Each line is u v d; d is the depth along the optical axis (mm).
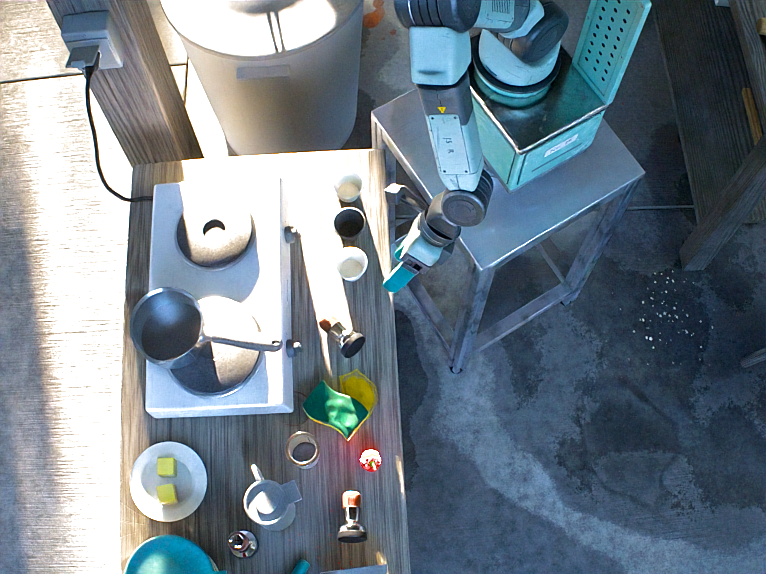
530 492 2416
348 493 1593
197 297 1654
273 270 1678
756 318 2607
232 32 2042
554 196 1809
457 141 1264
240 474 1627
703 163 2541
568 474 2436
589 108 1604
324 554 1588
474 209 1343
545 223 1789
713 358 2561
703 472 2451
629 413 2498
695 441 2479
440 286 2596
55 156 2683
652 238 2675
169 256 1678
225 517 1600
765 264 2666
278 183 1736
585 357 2546
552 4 1446
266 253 1688
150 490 1604
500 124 1586
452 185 1328
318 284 1752
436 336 2547
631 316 2591
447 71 1178
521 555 2360
